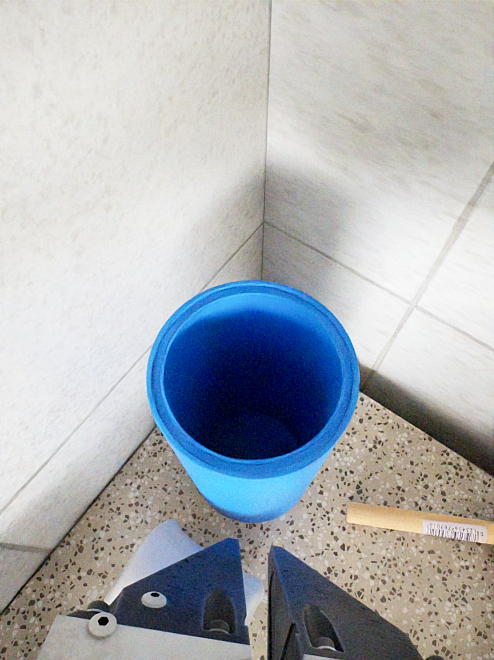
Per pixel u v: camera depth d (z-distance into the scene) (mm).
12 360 190
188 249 264
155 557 266
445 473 355
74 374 234
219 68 201
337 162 254
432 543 333
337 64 211
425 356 341
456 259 254
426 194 235
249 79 225
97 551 328
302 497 346
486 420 355
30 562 310
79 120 155
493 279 249
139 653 97
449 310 288
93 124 160
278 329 247
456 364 325
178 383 235
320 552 330
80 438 276
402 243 270
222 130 229
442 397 369
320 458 191
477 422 365
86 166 168
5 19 119
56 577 320
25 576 315
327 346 220
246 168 270
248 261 351
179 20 168
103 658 94
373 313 339
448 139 206
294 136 258
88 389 253
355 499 346
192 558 146
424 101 200
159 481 350
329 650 111
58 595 316
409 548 331
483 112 188
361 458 359
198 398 284
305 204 295
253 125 251
